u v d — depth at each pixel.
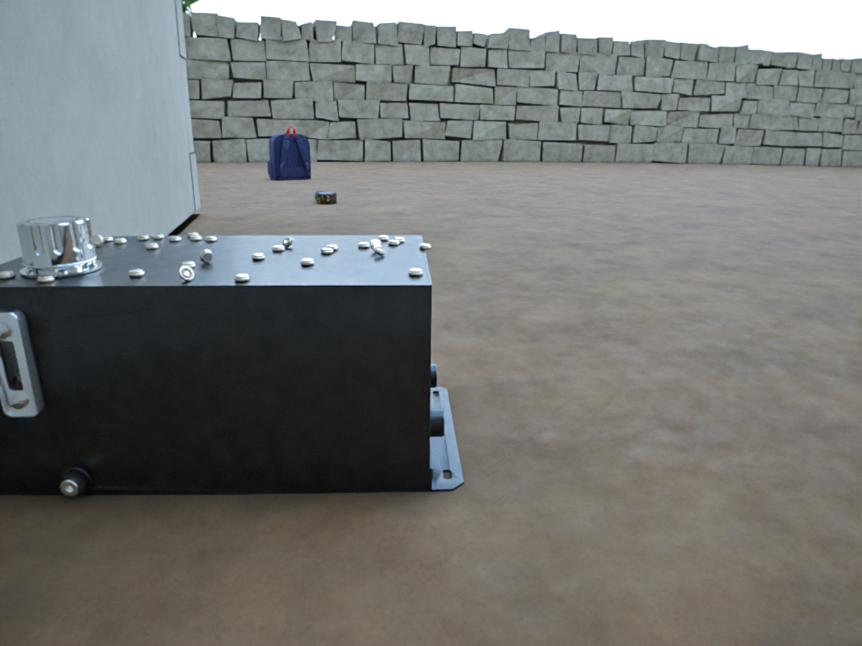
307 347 0.591
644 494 0.651
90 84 1.292
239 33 6.368
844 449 0.744
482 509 0.624
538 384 0.934
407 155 7.169
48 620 0.466
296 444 0.625
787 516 0.612
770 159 8.354
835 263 1.864
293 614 0.482
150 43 1.881
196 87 6.417
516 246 2.037
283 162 4.407
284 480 0.639
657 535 0.584
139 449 0.617
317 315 0.581
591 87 7.451
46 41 1.055
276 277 0.598
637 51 7.455
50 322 0.568
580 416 0.831
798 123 8.300
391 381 0.608
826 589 0.510
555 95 7.361
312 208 2.931
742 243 2.175
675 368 1.003
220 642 0.453
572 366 1.007
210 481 0.634
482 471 0.694
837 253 2.029
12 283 0.565
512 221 2.593
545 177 5.089
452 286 1.508
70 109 1.167
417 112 7.053
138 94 1.708
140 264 0.649
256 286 0.568
